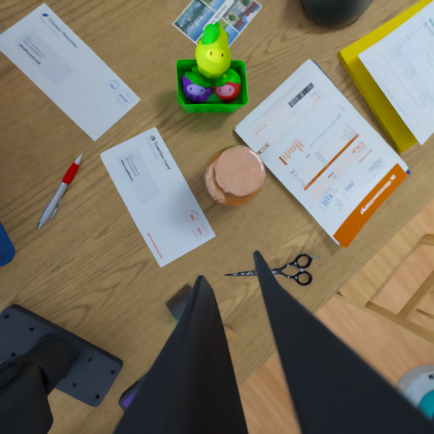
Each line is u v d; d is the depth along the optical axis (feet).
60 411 1.070
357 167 1.331
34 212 1.106
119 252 1.149
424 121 1.377
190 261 1.195
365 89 1.380
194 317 0.275
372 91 1.386
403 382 3.864
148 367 1.133
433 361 4.038
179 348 0.232
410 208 1.394
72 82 1.165
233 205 1.037
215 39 0.916
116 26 1.218
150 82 1.224
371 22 1.436
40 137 1.132
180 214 1.199
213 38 0.913
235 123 1.275
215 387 0.250
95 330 1.111
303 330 0.176
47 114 1.143
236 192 0.937
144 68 1.225
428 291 2.068
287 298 0.213
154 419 0.178
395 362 3.943
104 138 1.174
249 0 1.331
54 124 1.144
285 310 0.202
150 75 1.227
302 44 1.363
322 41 1.383
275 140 1.272
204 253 1.207
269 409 3.602
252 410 3.565
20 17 1.156
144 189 1.182
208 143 1.247
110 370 1.078
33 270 1.090
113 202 1.160
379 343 3.927
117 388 1.108
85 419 1.082
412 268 4.104
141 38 1.233
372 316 3.942
